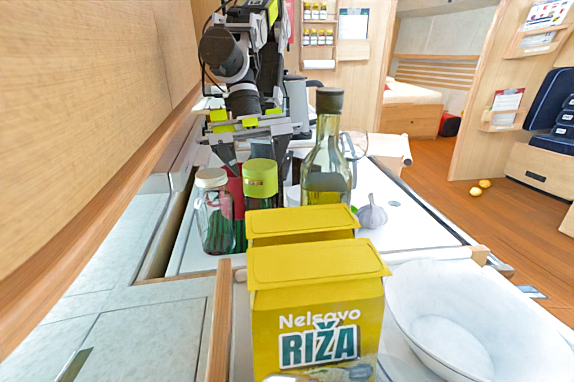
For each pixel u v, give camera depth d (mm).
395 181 936
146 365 356
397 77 5689
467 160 2889
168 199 713
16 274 205
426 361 323
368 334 269
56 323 414
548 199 2633
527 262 1918
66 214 233
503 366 344
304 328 253
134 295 446
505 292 368
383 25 2273
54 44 245
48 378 359
